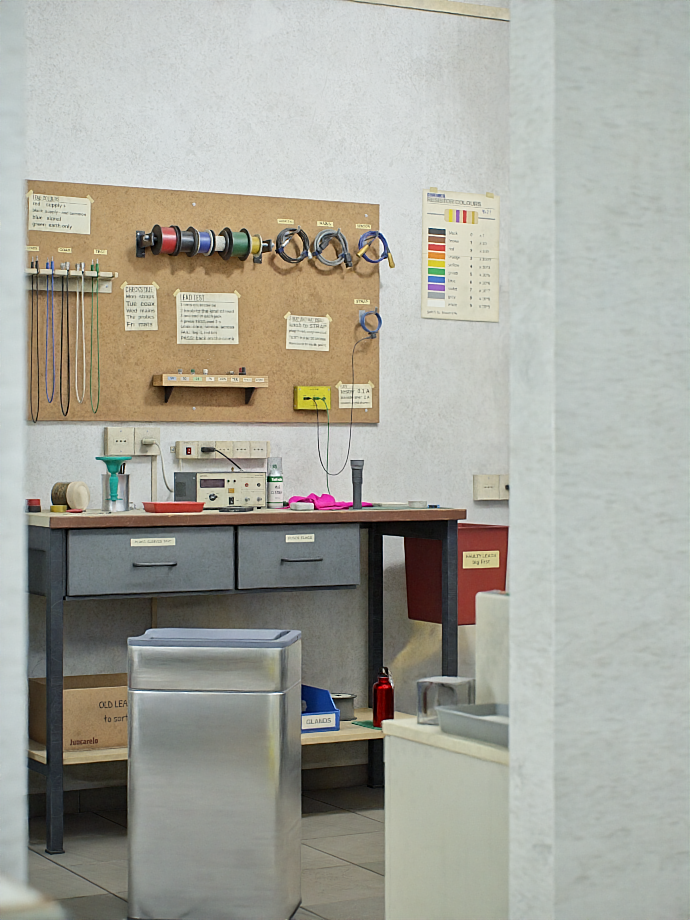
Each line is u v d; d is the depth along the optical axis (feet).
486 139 20.835
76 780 18.612
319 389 19.708
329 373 19.856
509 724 10.087
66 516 16.678
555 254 9.418
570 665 9.476
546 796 9.480
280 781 14.194
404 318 20.353
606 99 9.560
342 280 19.922
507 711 10.843
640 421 9.674
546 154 9.463
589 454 9.523
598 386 9.547
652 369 9.708
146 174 18.924
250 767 14.193
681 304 9.794
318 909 14.756
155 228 18.672
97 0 18.666
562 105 9.432
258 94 19.509
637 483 9.667
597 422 9.546
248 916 14.203
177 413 19.036
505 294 20.966
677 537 9.791
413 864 10.862
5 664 5.895
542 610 9.505
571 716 9.481
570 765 9.480
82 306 18.248
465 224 20.706
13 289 5.900
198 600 19.223
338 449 19.979
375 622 19.967
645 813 9.704
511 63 9.731
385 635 20.265
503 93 20.937
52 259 18.109
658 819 9.744
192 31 19.153
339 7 19.953
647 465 9.697
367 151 20.124
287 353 19.620
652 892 9.728
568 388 9.460
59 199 18.425
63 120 18.506
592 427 9.531
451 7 20.548
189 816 14.256
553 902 9.439
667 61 9.742
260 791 14.184
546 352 9.468
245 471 18.776
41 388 18.354
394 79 20.276
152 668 14.285
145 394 18.870
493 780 10.136
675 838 9.797
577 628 9.495
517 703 9.702
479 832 10.257
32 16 18.350
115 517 16.891
